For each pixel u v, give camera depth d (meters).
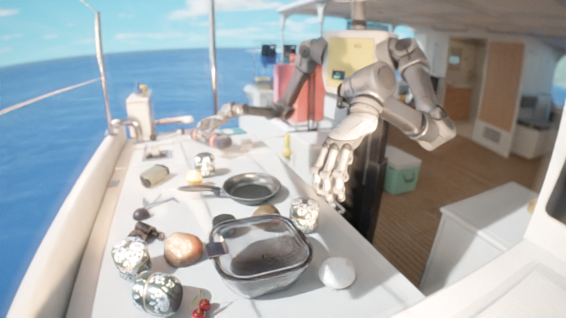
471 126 5.785
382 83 0.539
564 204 0.416
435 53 5.386
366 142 1.400
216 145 1.399
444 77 5.274
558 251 0.427
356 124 0.520
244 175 1.071
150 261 0.613
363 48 1.087
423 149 4.287
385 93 0.543
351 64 1.140
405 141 4.668
